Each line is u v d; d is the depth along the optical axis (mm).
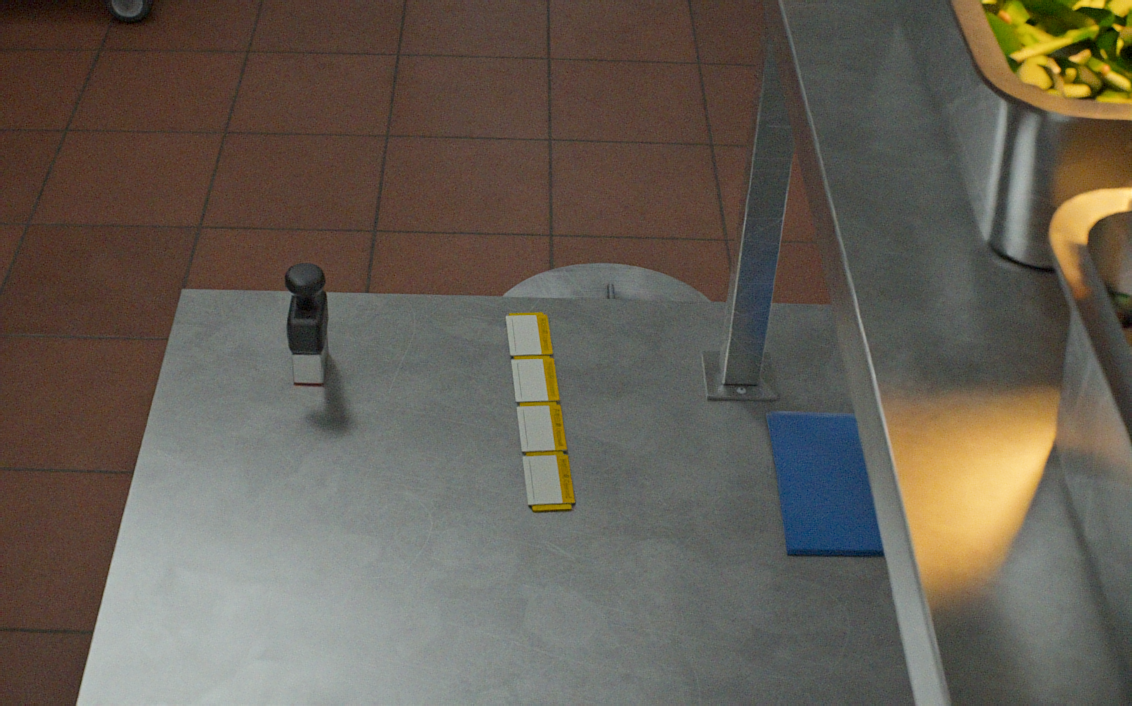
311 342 1269
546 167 2995
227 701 1057
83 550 2228
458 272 2743
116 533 2256
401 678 1079
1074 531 644
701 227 2871
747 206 1205
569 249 2806
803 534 1189
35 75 3180
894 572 660
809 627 1127
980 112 776
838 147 851
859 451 1257
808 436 1268
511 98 3174
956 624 604
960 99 818
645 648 1108
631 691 1079
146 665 1076
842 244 786
